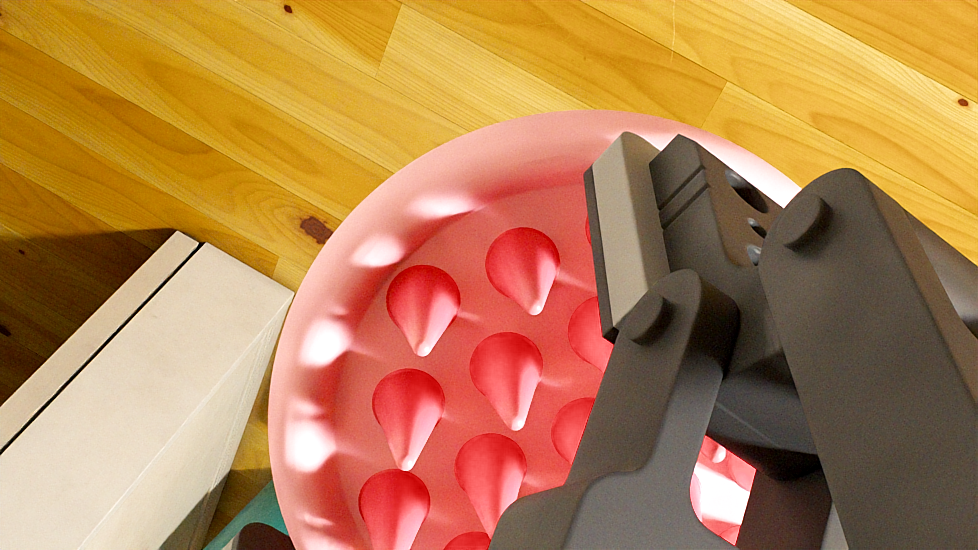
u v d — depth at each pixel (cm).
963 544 8.8
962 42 140.3
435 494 19.7
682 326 13.1
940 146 147.1
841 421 10.5
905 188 151.3
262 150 182.7
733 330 13.2
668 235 15.6
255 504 208.5
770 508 14.0
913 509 9.4
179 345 182.1
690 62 152.7
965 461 9.2
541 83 161.3
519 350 18.9
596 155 18.2
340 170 179.6
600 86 158.6
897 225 11.6
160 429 172.6
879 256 11.2
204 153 186.8
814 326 11.4
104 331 179.8
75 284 211.1
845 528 9.8
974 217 150.1
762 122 153.4
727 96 153.3
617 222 15.8
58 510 160.9
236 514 227.0
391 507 18.8
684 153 16.4
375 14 164.7
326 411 19.2
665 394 12.7
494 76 163.2
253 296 191.6
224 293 190.3
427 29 163.1
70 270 209.8
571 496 12.0
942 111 145.0
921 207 151.8
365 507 19.3
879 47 143.8
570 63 158.4
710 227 14.9
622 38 154.3
